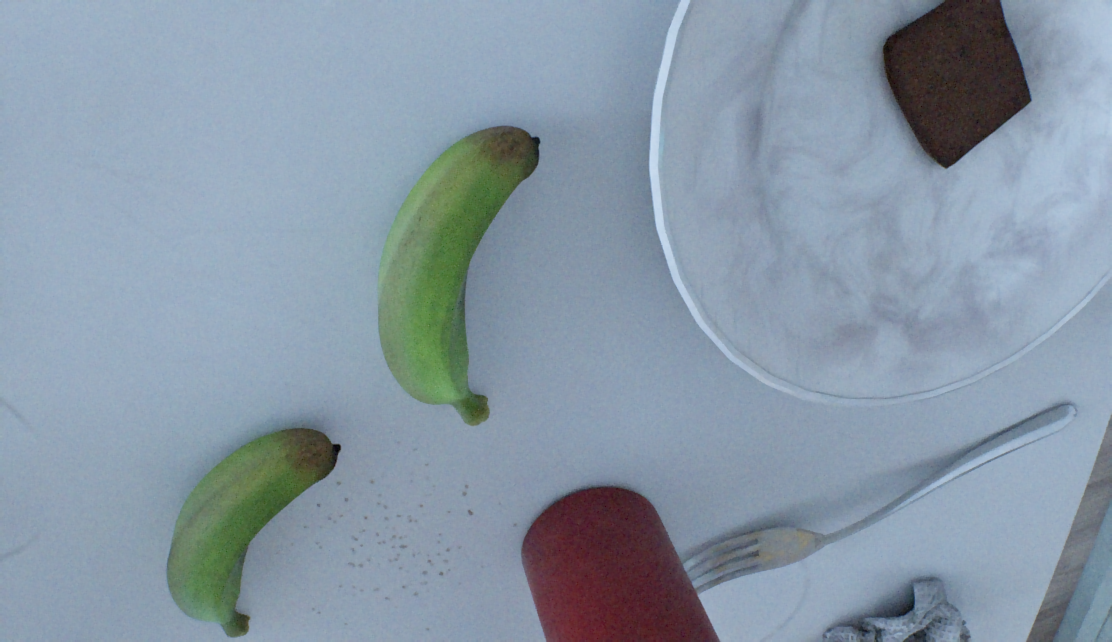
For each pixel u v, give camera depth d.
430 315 0.251
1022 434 0.383
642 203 0.279
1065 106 0.293
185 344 0.264
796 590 0.401
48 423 0.265
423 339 0.254
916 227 0.303
